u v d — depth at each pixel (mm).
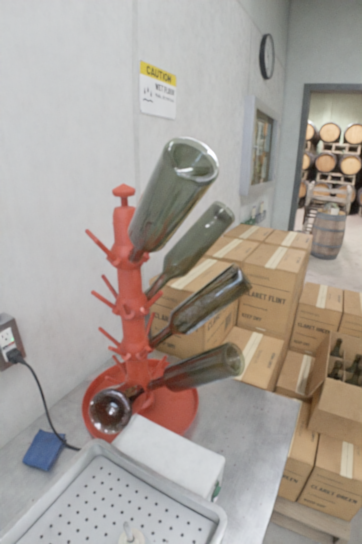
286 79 2585
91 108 720
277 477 593
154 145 1010
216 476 469
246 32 1535
